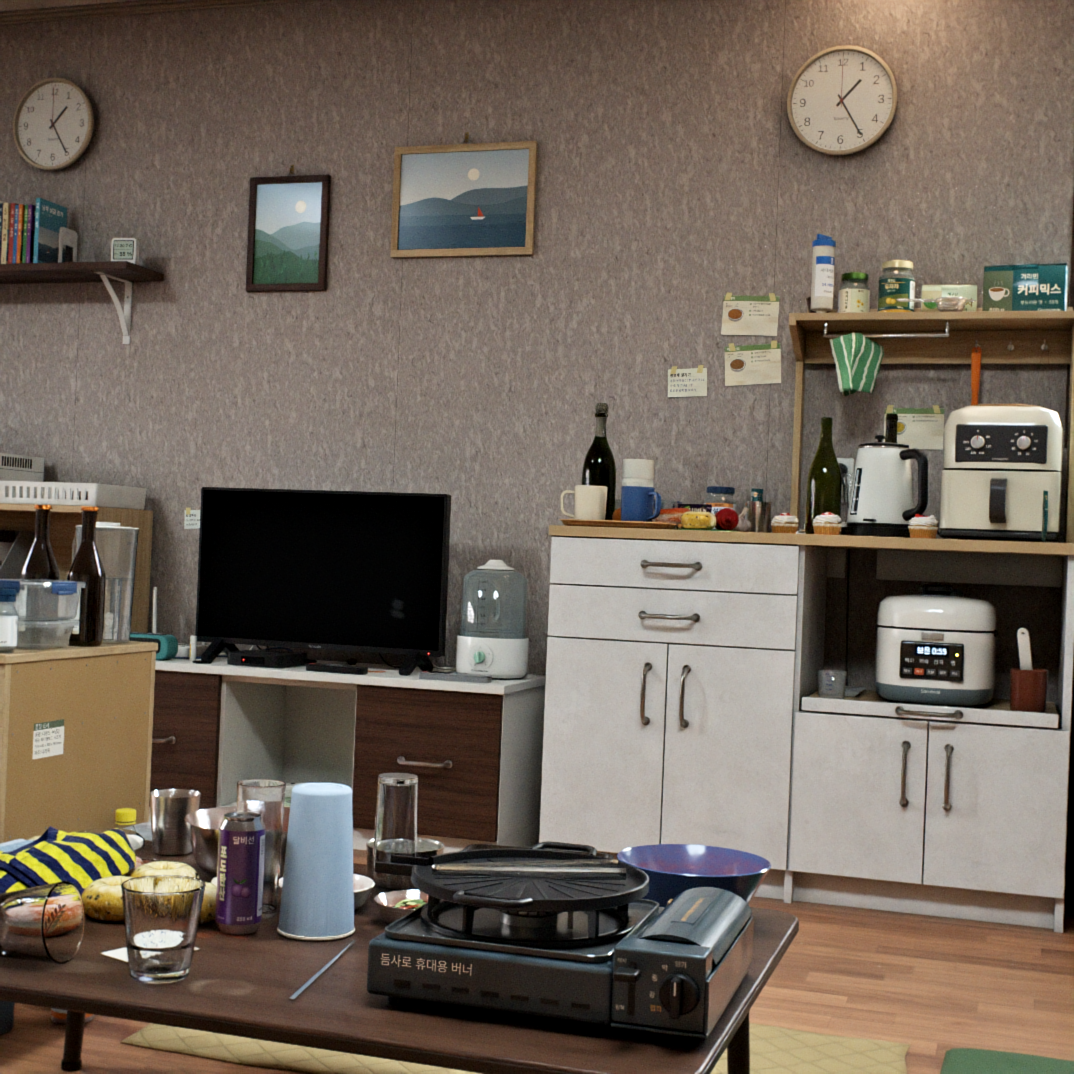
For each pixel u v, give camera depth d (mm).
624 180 4103
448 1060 1366
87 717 2686
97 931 1726
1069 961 3059
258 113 4443
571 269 4143
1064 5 3769
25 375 4667
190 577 4478
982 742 3341
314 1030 1410
